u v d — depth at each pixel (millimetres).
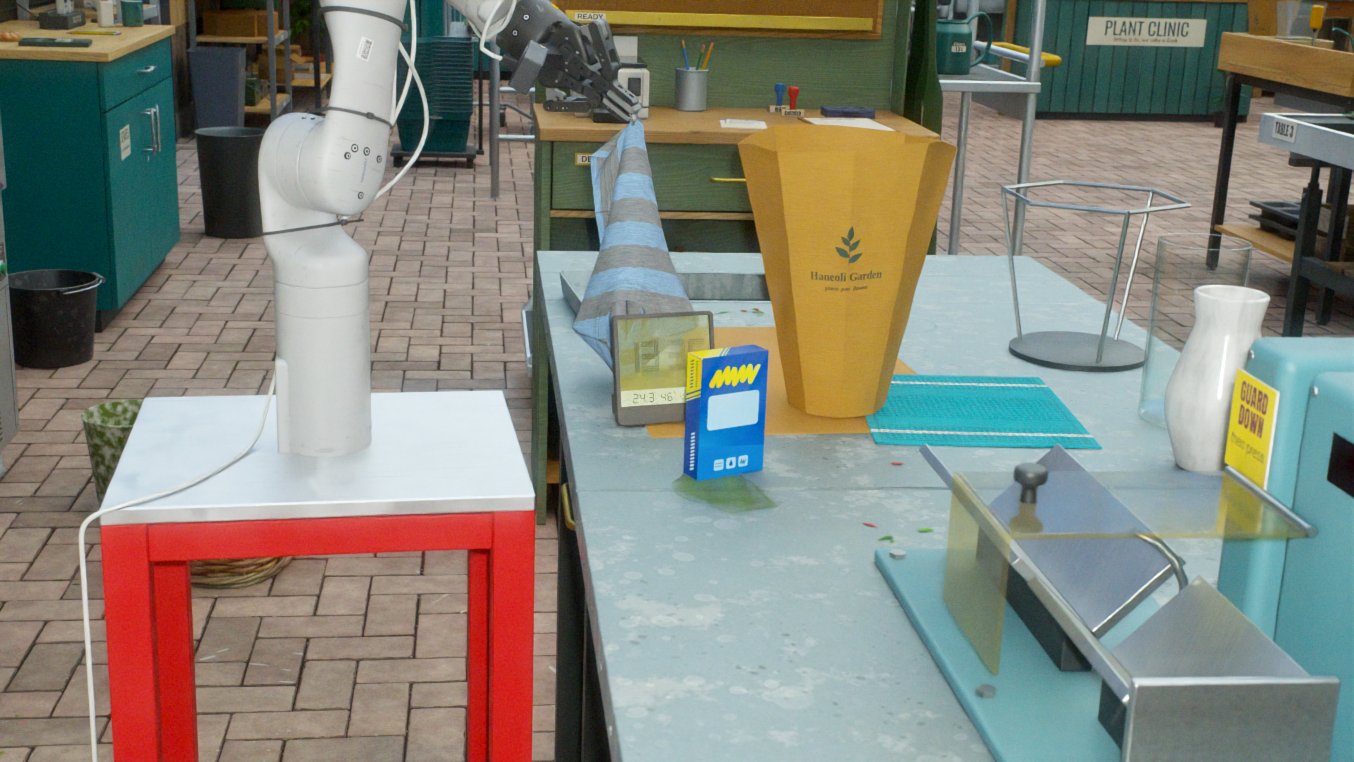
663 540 1427
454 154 9210
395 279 6488
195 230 7283
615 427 1734
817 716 1124
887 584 1350
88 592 3501
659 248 1875
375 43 1571
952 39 4675
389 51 1589
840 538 1446
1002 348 2111
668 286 1882
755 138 1782
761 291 2505
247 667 3191
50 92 5308
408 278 6511
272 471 1600
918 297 2380
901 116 4112
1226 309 1597
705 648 1221
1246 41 6766
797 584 1344
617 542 1419
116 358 5252
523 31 1830
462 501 1550
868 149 1661
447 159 9569
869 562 1395
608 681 1166
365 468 1618
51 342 5087
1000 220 8234
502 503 1558
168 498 1520
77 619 3373
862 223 1693
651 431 1724
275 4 11086
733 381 1569
